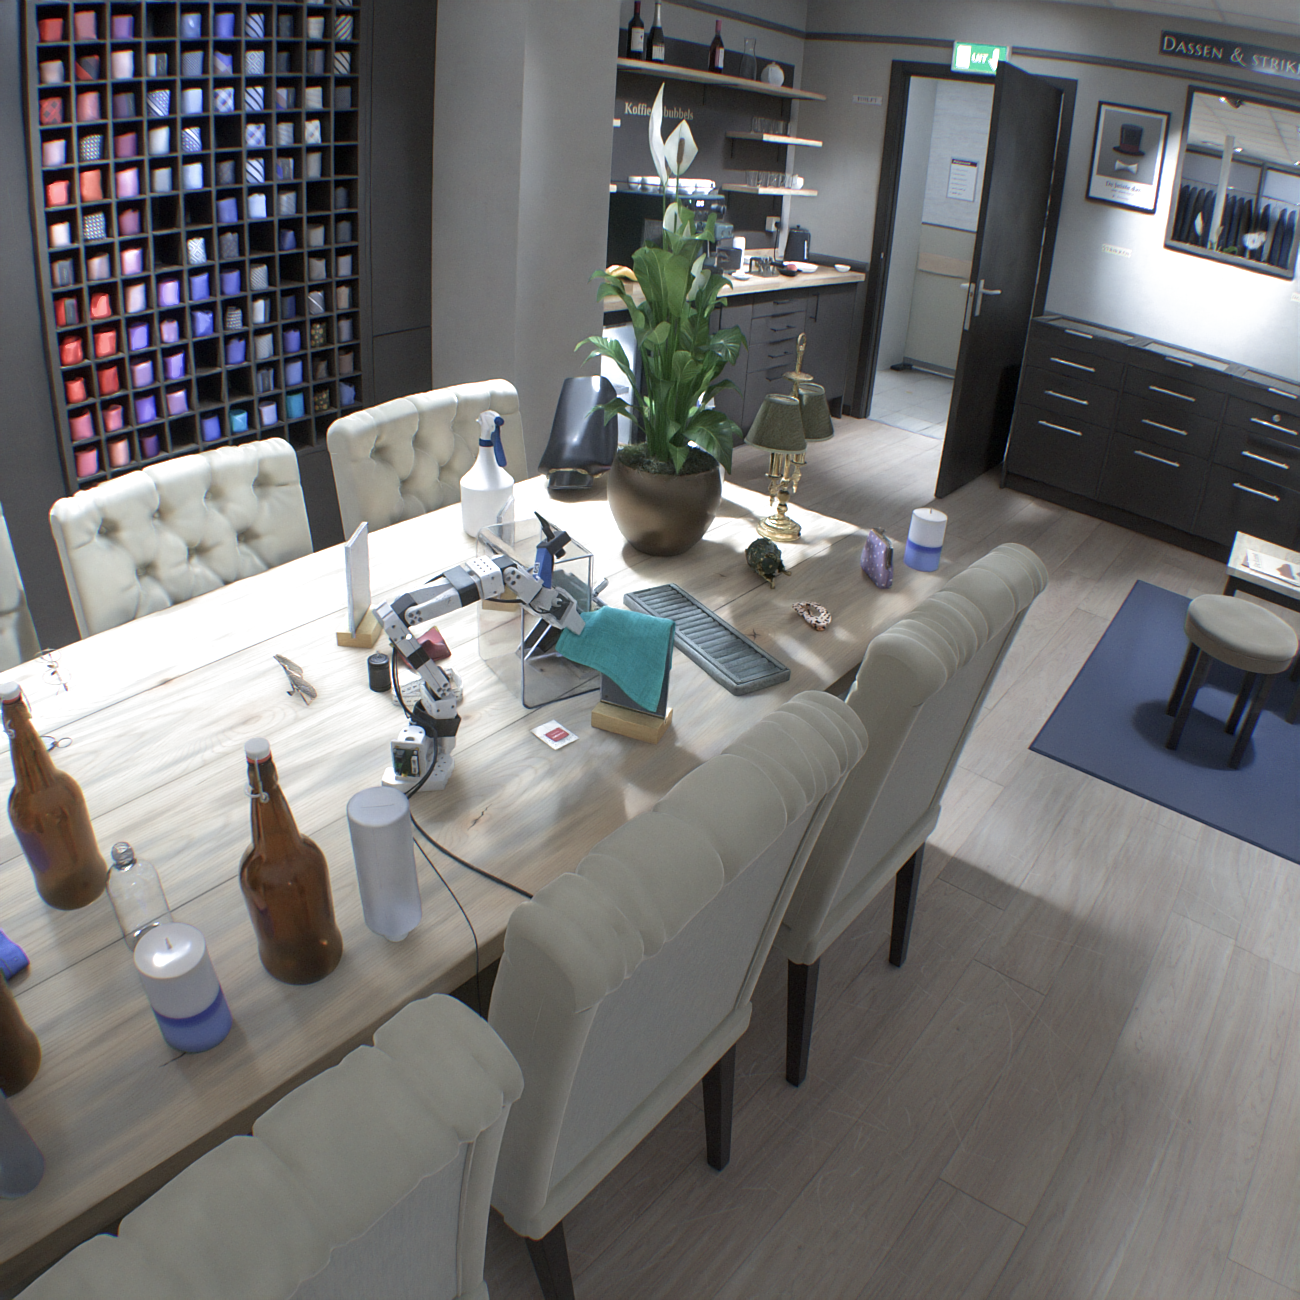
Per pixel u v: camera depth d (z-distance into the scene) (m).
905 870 1.871
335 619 1.611
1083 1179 1.489
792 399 1.891
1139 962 1.981
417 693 1.394
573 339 3.295
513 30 2.631
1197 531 4.235
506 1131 0.954
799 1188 1.497
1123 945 2.032
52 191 2.109
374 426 1.939
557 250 3.074
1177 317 4.366
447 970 0.965
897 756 1.353
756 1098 1.671
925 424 5.868
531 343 3.143
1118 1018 1.835
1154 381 4.140
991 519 4.448
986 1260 1.358
